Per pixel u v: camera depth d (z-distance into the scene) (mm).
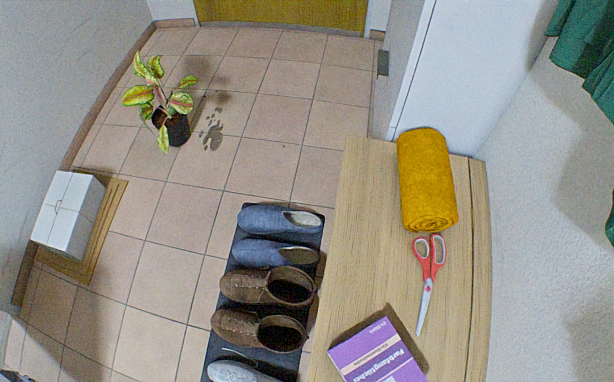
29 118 956
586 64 296
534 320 434
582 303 323
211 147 1307
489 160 731
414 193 621
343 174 731
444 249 643
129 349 953
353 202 701
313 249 1091
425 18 511
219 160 1280
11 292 928
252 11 1565
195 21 1668
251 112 1388
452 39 534
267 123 1360
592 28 249
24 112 919
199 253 1116
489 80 594
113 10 1282
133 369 923
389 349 531
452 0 459
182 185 1231
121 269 1079
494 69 565
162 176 1250
